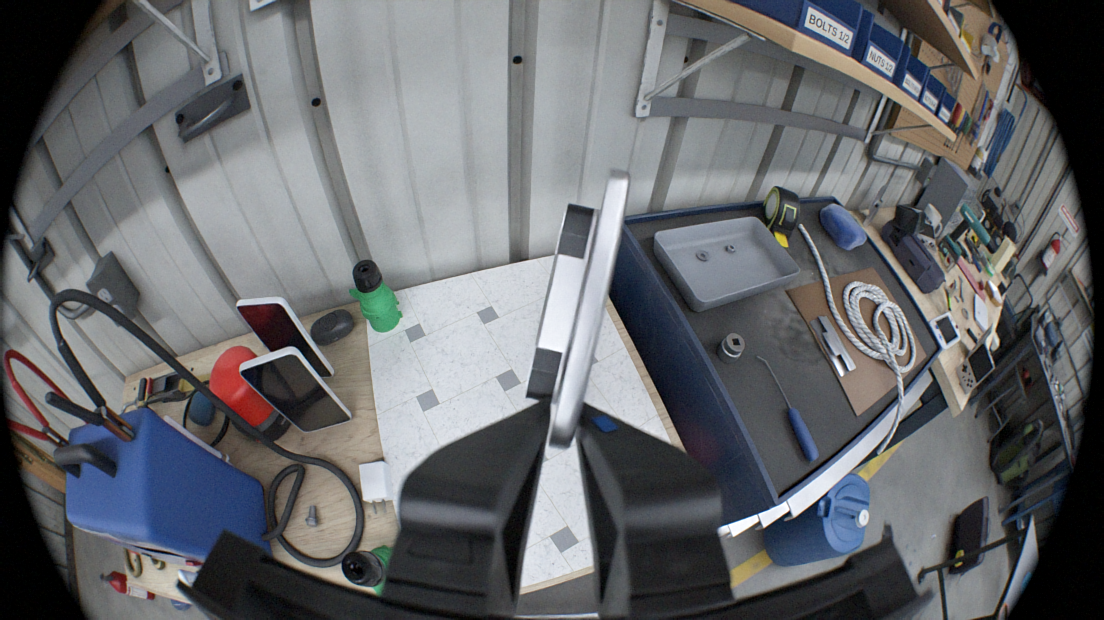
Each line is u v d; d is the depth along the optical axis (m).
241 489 0.320
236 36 0.199
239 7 0.174
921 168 0.753
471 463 0.080
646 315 0.577
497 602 0.064
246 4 0.176
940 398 0.565
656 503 0.065
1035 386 0.816
